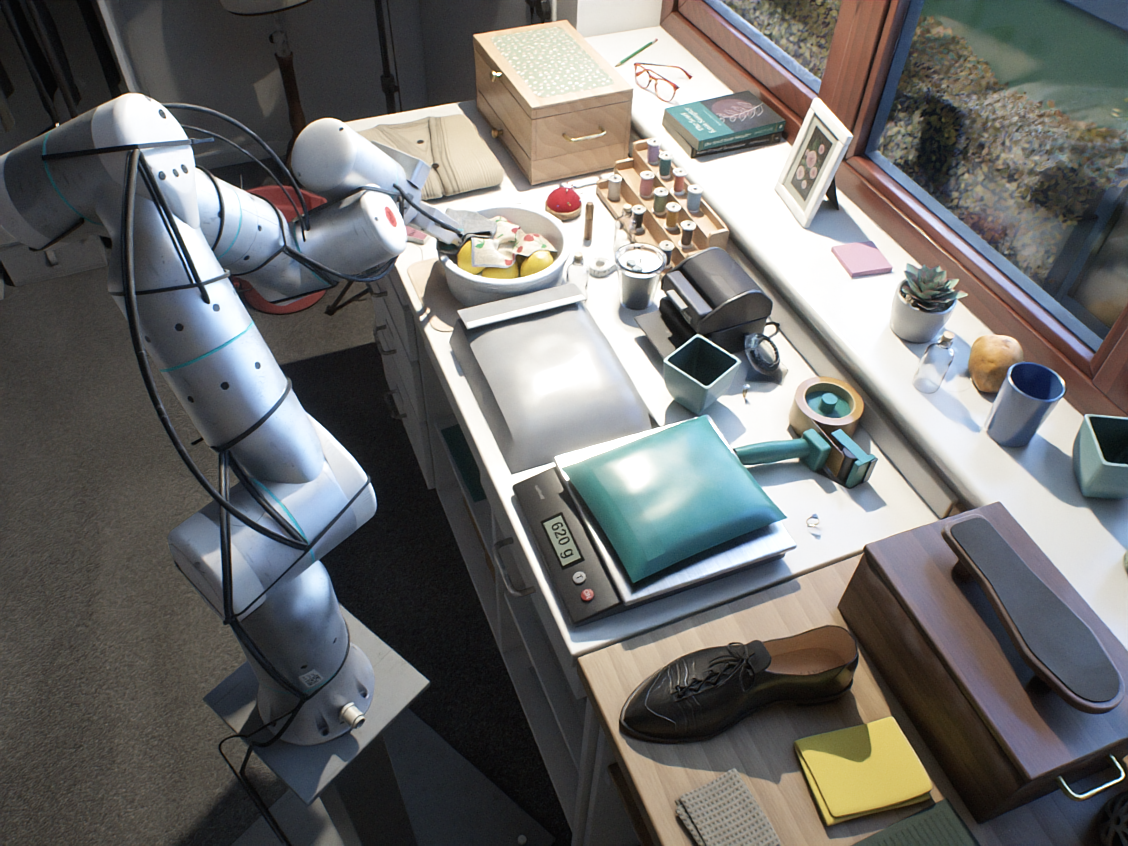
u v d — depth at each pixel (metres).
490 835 1.802
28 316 2.862
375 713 1.202
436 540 2.307
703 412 1.398
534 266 1.516
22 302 2.908
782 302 1.515
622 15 2.056
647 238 1.683
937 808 0.989
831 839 0.967
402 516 2.356
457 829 1.808
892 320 1.367
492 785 1.870
